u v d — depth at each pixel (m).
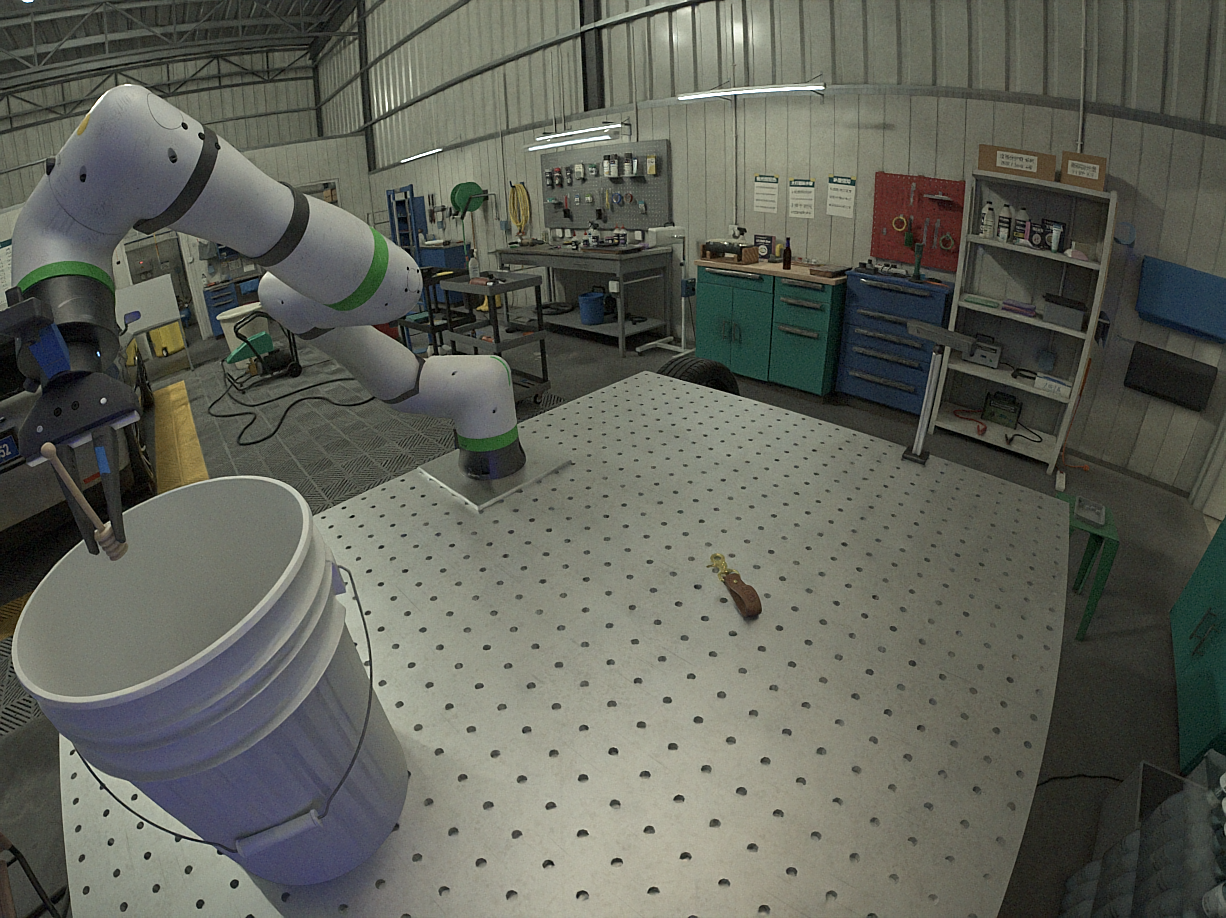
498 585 0.848
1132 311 2.190
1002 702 0.560
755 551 0.898
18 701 1.253
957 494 1.010
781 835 0.460
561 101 4.858
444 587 0.844
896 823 0.447
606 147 4.560
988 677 0.598
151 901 0.329
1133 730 1.118
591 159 4.745
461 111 5.995
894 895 0.376
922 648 0.666
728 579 0.820
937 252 2.981
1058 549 0.814
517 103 5.275
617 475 1.148
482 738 0.591
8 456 1.726
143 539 0.428
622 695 0.649
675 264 4.642
